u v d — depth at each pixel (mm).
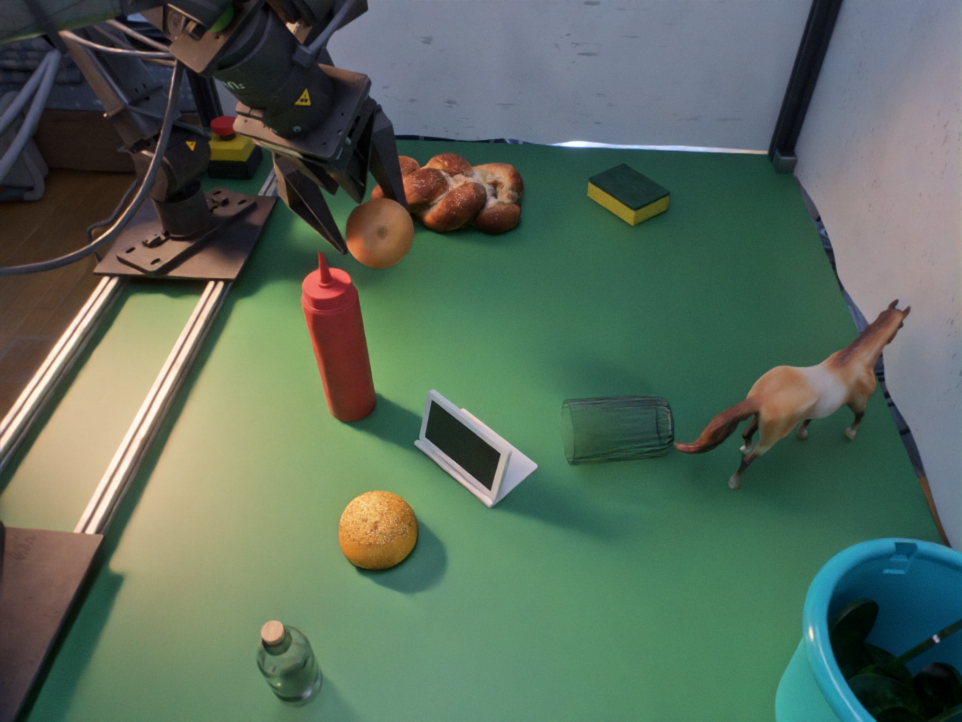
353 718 557
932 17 751
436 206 986
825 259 960
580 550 658
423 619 613
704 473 718
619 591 630
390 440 750
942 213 724
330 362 700
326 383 730
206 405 785
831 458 729
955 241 695
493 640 600
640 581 636
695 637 600
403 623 611
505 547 661
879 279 843
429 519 683
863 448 738
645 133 1159
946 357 691
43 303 2264
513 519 682
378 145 689
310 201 674
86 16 395
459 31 1065
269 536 671
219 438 753
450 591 631
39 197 2657
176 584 637
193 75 1114
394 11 1063
